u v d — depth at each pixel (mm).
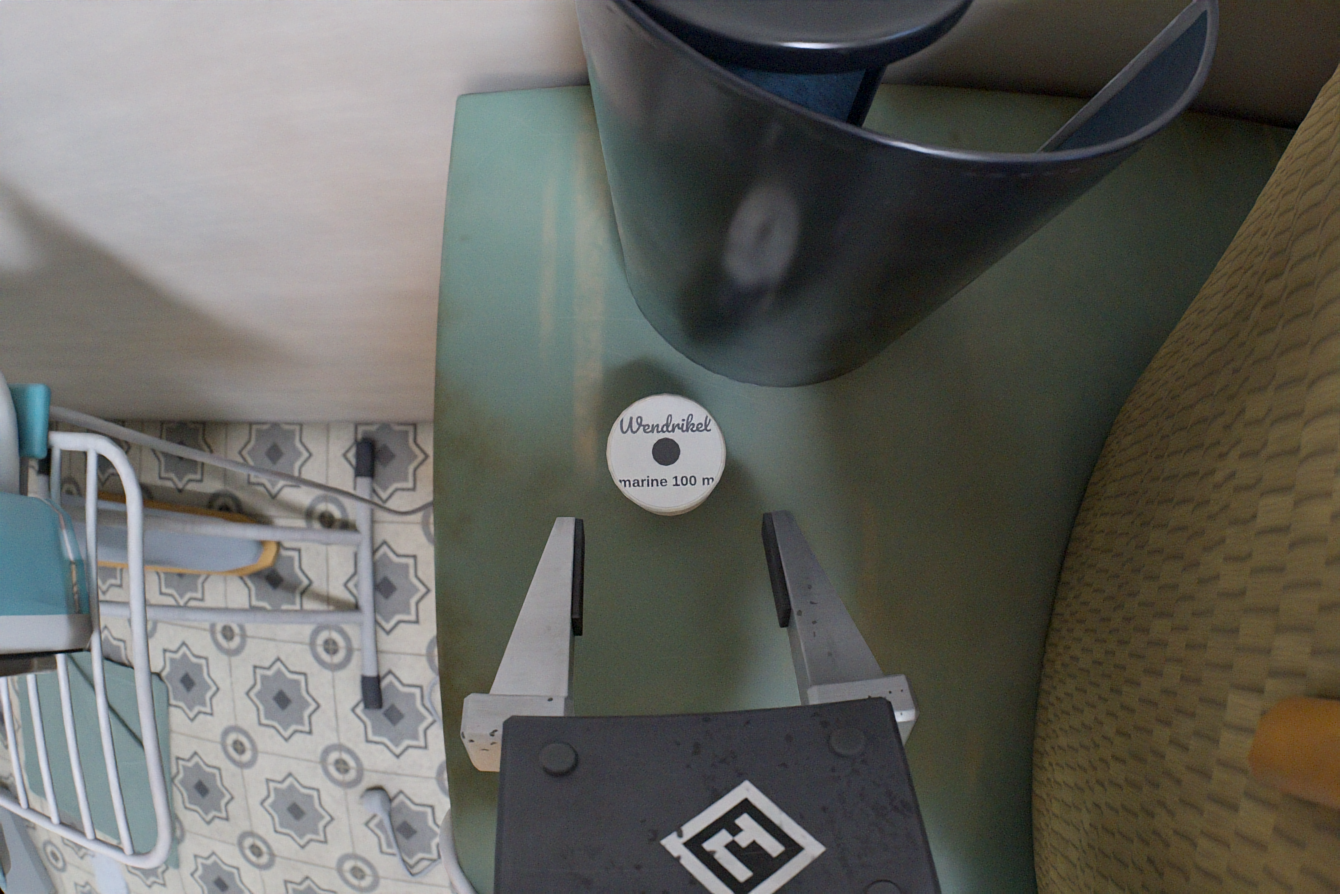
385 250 448
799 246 127
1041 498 243
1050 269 262
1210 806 86
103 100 246
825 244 123
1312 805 60
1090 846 138
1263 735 67
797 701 227
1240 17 225
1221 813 82
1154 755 113
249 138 301
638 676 228
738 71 205
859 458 246
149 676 249
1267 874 65
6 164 273
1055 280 261
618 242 261
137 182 322
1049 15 243
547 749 113
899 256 124
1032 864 212
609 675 228
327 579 1080
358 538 1065
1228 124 282
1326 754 54
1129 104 124
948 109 276
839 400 250
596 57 117
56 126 255
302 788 993
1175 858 92
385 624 1068
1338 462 79
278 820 974
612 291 257
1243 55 248
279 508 1102
